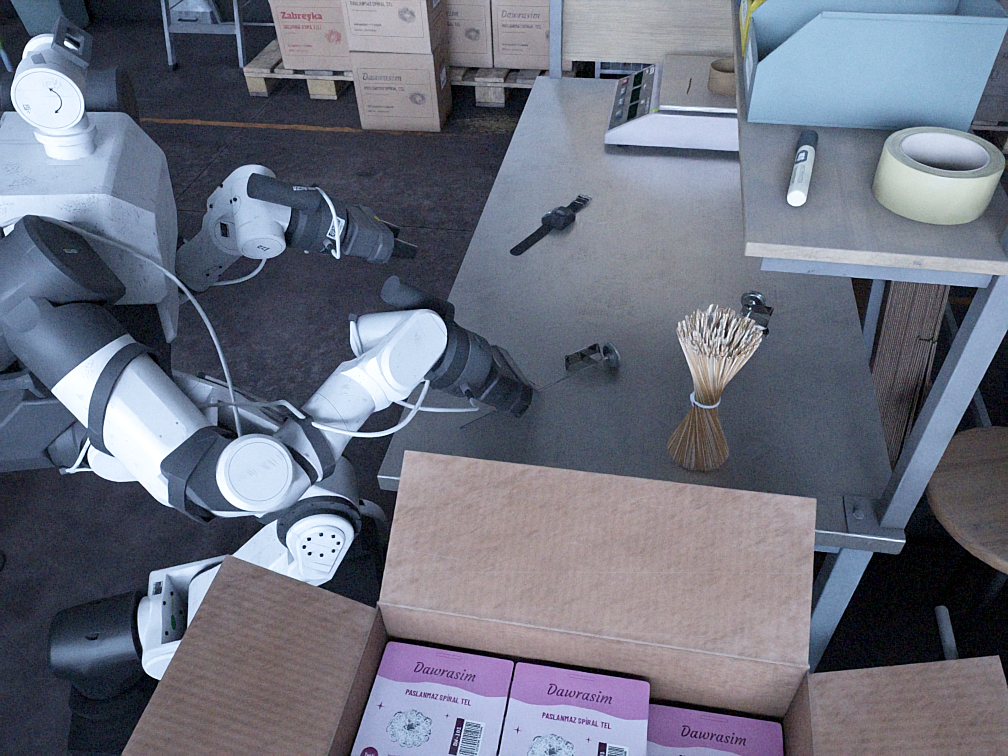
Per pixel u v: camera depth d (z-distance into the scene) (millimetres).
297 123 3748
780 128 892
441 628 754
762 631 694
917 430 873
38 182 827
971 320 759
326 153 3513
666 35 1898
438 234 2998
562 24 1922
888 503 943
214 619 681
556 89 1954
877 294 1523
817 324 1261
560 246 1447
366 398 898
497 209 1548
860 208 764
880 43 821
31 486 2147
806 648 686
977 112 3217
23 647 1794
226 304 2720
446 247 2932
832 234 732
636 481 741
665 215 1513
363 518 1783
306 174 3378
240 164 3465
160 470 760
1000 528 1204
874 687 645
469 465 765
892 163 739
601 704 723
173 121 3814
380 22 3320
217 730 627
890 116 871
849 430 1093
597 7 1882
